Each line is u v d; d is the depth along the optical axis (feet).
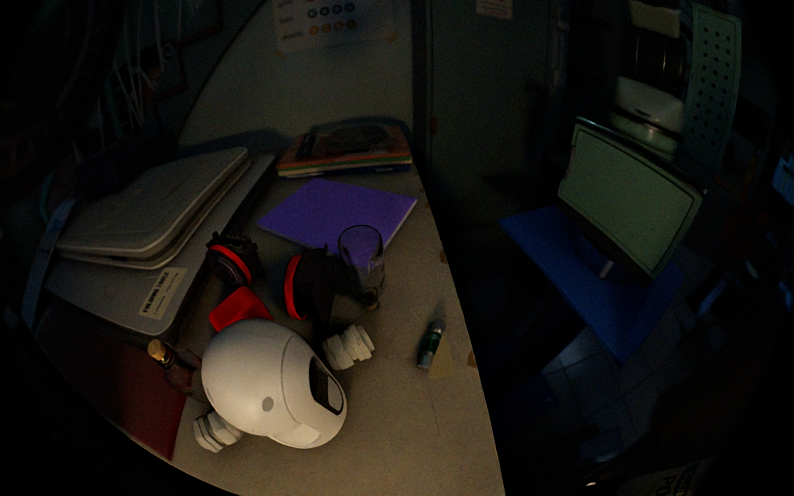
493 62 2.575
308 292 0.728
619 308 0.910
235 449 0.415
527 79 2.685
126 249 0.731
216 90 2.501
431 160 3.339
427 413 0.558
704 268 3.445
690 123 0.652
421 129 3.052
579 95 3.707
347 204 1.387
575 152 1.136
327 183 1.604
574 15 2.605
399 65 2.601
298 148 1.941
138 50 1.878
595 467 0.381
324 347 0.648
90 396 0.295
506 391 2.461
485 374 3.123
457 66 2.615
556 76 2.568
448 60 2.572
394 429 0.523
